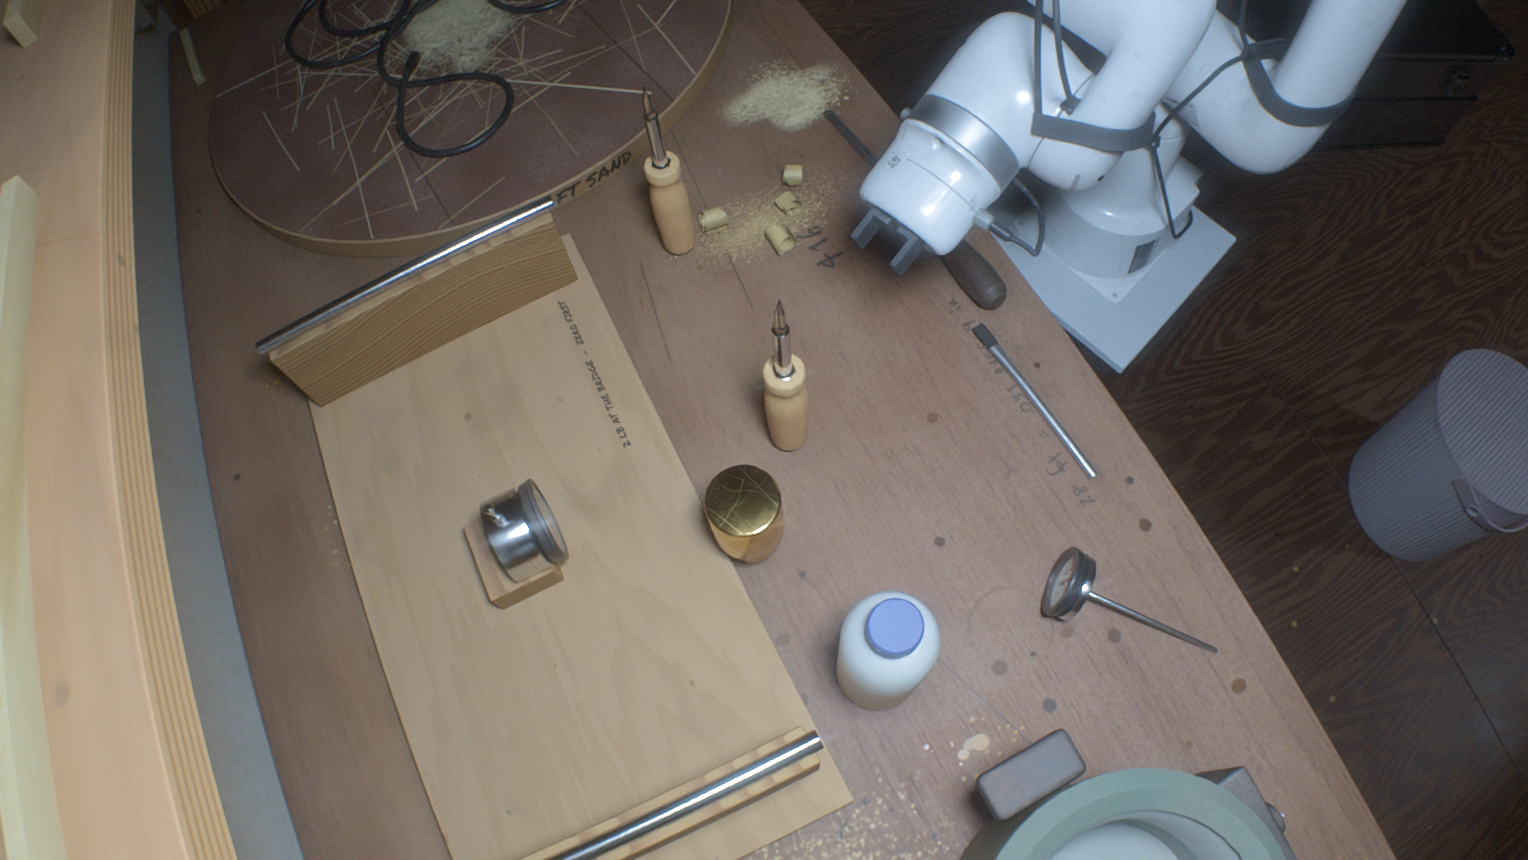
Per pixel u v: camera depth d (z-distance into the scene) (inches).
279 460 26.28
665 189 25.10
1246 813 15.69
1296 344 65.11
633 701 22.07
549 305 27.05
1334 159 72.87
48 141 9.46
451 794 21.27
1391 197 70.88
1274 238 69.38
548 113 30.27
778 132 30.30
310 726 22.80
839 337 26.78
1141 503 24.09
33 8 10.62
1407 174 71.98
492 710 22.13
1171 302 30.23
